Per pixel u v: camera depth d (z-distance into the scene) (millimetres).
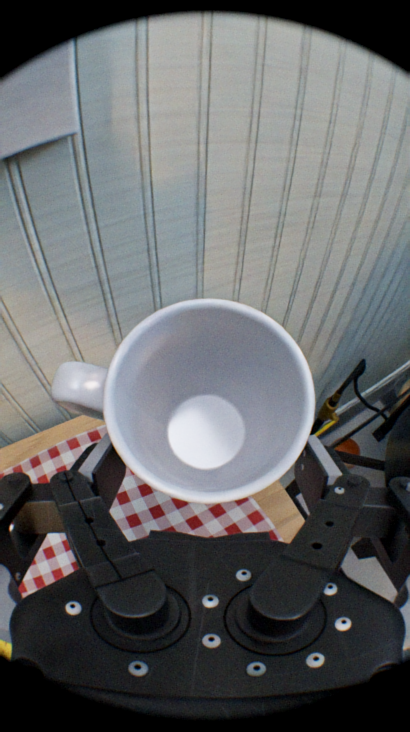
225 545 69
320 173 238
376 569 583
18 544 79
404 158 256
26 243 172
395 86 169
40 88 91
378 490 92
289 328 420
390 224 345
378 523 85
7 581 52
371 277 427
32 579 197
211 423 213
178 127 160
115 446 114
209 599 51
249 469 160
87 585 52
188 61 121
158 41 103
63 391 127
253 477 127
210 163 192
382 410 503
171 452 202
